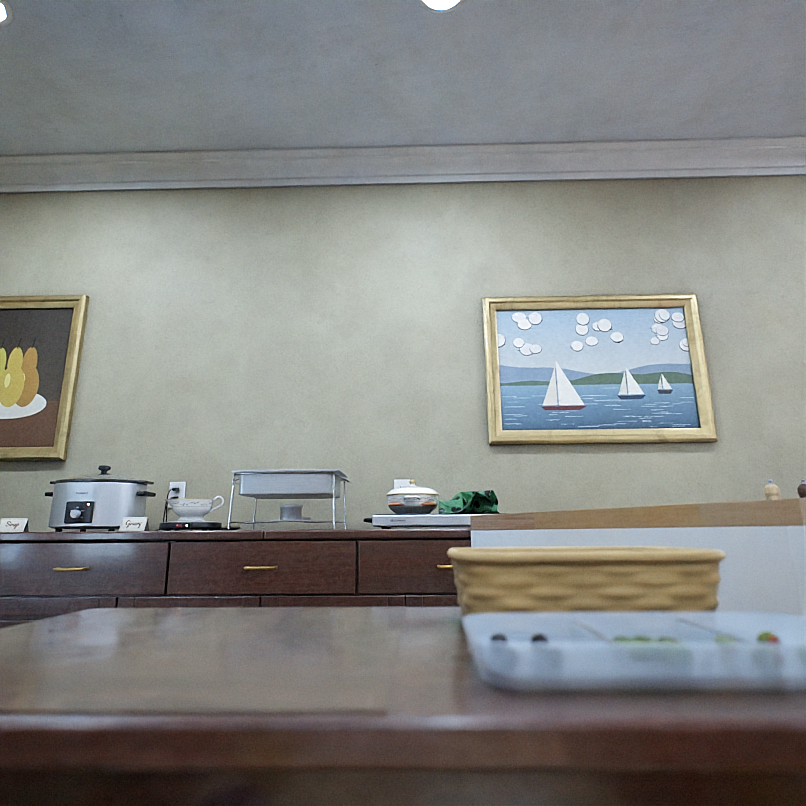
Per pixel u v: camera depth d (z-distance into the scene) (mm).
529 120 2502
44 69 2208
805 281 2558
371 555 1788
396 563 1780
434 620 668
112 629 614
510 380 2473
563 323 2532
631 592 564
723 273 2578
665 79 2281
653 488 2348
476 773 340
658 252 2613
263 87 2306
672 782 336
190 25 2023
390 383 2490
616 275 2589
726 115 2482
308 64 2195
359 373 2505
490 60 2183
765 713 318
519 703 341
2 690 374
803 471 2350
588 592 567
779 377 2451
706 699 346
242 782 342
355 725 312
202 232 2700
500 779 338
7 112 2431
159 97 2354
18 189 2770
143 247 2688
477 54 2155
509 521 1257
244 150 2675
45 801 342
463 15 1992
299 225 2695
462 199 2708
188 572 1790
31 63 2180
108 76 2244
